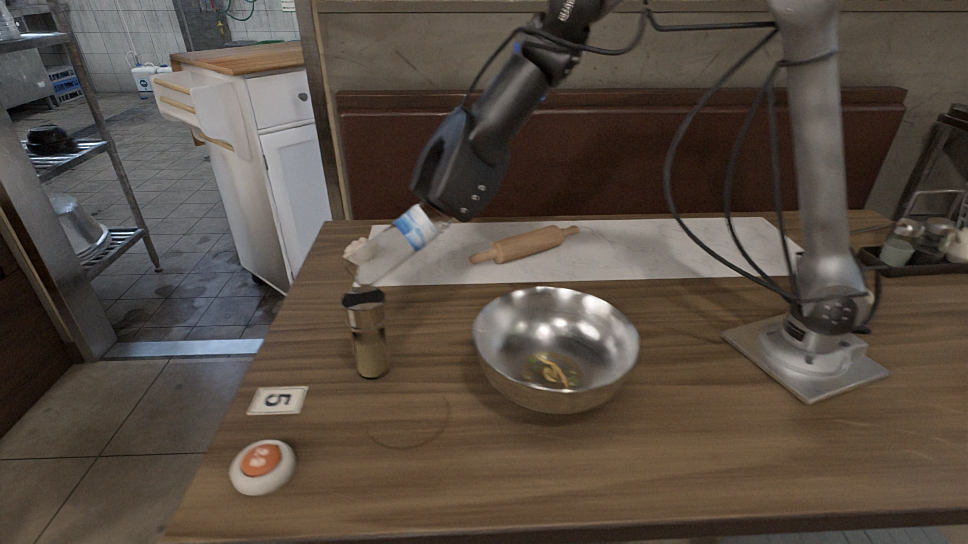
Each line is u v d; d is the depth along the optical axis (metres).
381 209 1.391
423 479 0.519
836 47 0.501
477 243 0.960
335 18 1.220
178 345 1.817
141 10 5.112
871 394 0.623
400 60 1.276
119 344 1.822
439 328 0.736
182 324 1.927
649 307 0.782
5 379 1.475
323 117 1.342
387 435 0.567
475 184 0.613
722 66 1.317
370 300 0.596
